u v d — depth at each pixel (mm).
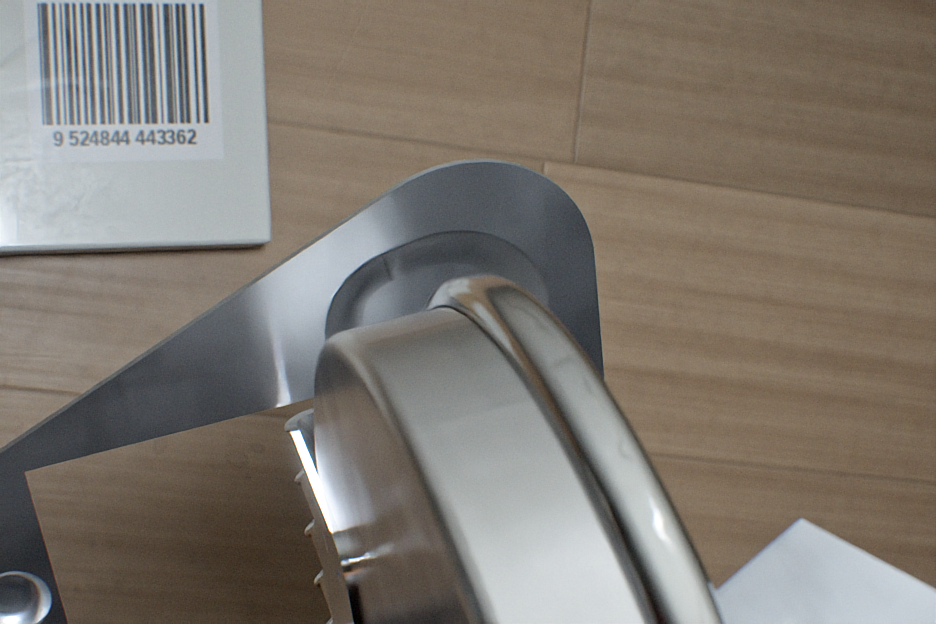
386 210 107
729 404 289
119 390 107
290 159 270
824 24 294
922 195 299
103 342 263
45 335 260
